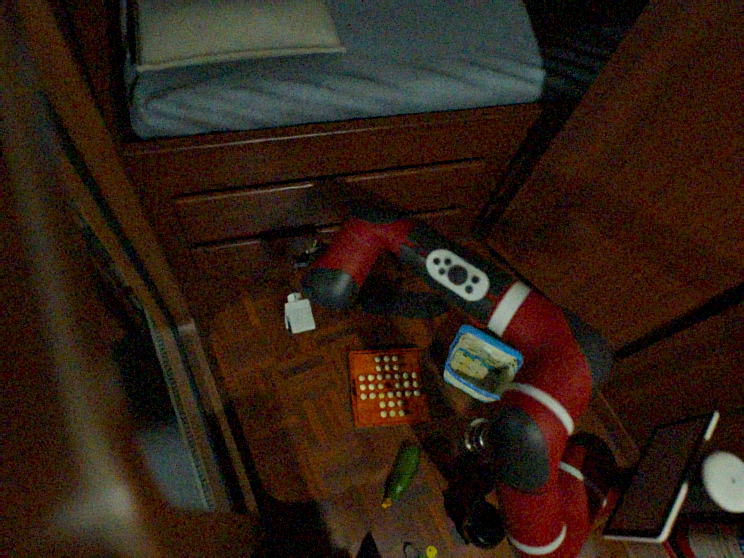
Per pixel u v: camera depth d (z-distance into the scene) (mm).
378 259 1518
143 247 975
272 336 1366
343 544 1166
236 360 1323
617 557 1235
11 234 214
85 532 180
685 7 735
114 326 1193
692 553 1065
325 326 1400
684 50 768
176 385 1339
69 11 944
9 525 133
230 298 1398
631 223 1026
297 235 1285
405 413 1287
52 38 562
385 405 1285
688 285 1016
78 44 943
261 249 1296
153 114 918
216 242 1381
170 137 950
